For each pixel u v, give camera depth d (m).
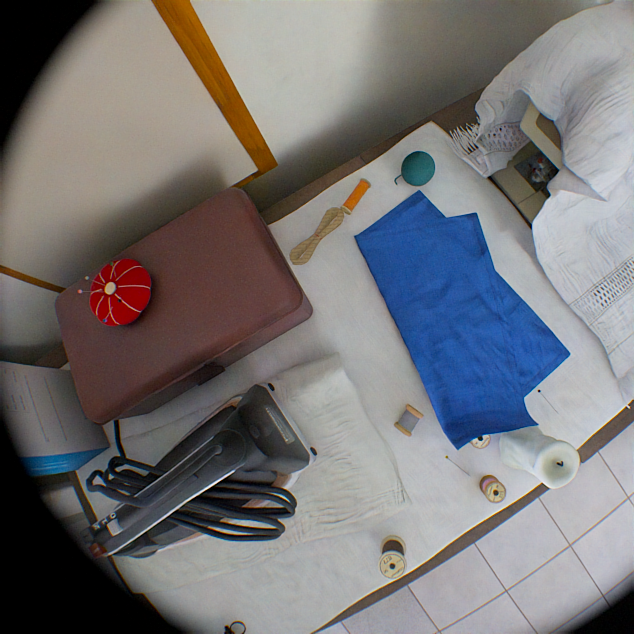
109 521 0.272
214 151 0.461
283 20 0.391
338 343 0.463
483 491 0.398
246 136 0.493
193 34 0.331
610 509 1.008
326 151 0.649
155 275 0.391
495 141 0.471
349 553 0.393
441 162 0.529
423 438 0.425
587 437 0.410
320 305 0.479
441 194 0.514
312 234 0.498
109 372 0.363
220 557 0.395
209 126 0.423
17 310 0.499
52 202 0.369
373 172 0.532
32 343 0.588
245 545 0.397
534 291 0.466
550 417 0.421
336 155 0.676
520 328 0.453
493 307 0.462
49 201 0.365
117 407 0.359
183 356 0.363
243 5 0.349
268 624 0.370
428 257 0.486
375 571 0.384
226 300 0.377
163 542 0.337
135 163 0.402
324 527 0.399
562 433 0.414
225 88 0.409
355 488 0.410
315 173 0.687
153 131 0.382
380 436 0.424
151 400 0.400
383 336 0.463
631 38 0.272
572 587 0.947
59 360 0.484
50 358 0.486
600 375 0.430
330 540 0.399
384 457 0.418
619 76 0.272
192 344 0.366
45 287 0.485
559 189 0.353
